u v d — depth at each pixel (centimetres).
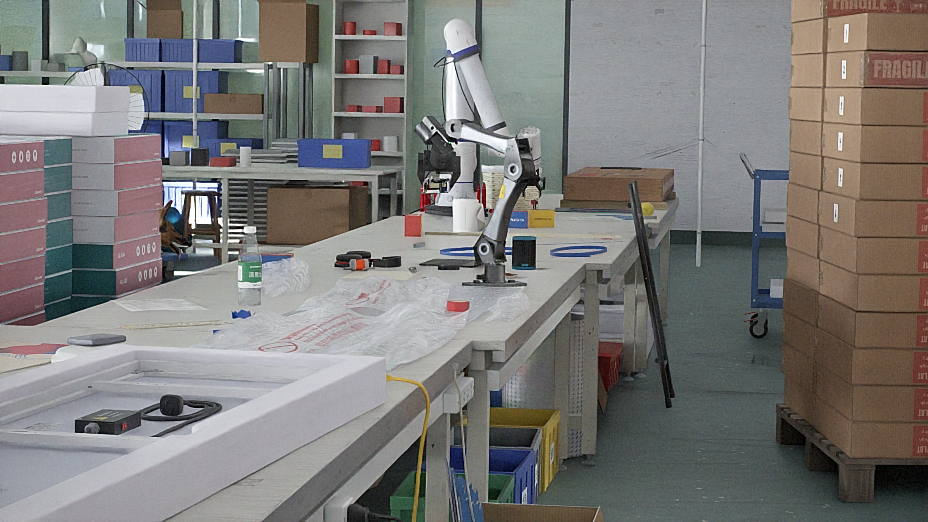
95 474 290.4
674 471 763.2
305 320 539.6
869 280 704.7
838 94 736.0
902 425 709.6
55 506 268.5
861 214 704.1
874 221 704.4
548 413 754.7
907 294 705.6
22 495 300.1
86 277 703.3
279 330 529.0
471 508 496.7
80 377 398.7
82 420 351.3
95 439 335.7
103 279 702.5
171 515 306.9
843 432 721.3
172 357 424.2
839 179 734.5
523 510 518.4
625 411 902.6
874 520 681.8
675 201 1188.0
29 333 526.1
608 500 707.7
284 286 657.4
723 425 869.2
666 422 874.7
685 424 870.3
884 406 709.0
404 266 736.3
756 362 1071.5
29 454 332.9
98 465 324.4
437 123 677.2
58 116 696.7
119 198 700.6
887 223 704.6
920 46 699.8
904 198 704.1
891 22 698.8
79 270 703.5
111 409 363.3
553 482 738.2
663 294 1232.3
